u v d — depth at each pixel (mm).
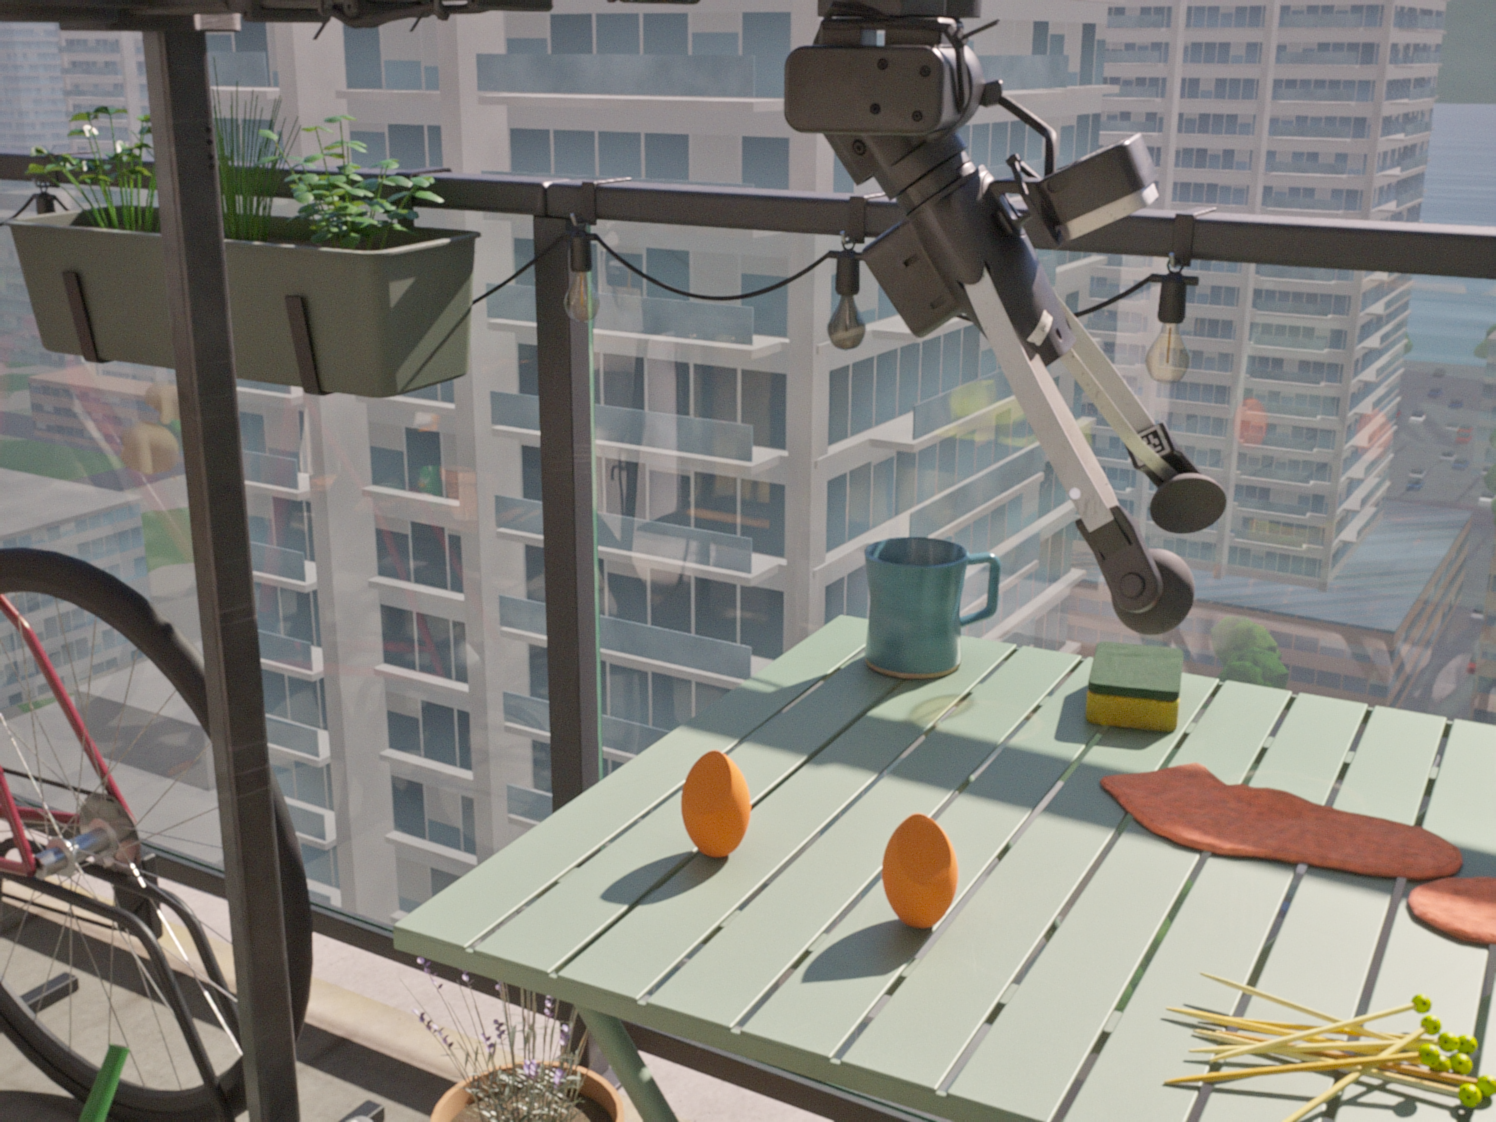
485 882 967
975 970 876
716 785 979
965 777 1108
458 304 1708
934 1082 781
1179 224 1352
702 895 953
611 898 949
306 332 1658
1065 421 781
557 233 1688
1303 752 1149
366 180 1686
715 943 902
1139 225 1371
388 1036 2093
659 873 978
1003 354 766
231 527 1357
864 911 935
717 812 972
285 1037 1506
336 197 1735
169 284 1305
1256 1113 758
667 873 980
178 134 1256
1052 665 1310
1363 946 900
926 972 874
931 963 882
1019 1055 802
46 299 1864
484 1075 1554
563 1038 1655
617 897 950
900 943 902
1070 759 1136
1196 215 1350
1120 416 847
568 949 895
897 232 797
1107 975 871
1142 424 879
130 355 1823
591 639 1836
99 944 2305
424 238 1753
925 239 788
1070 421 780
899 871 895
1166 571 746
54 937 2322
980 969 877
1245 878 974
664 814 1054
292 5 1010
